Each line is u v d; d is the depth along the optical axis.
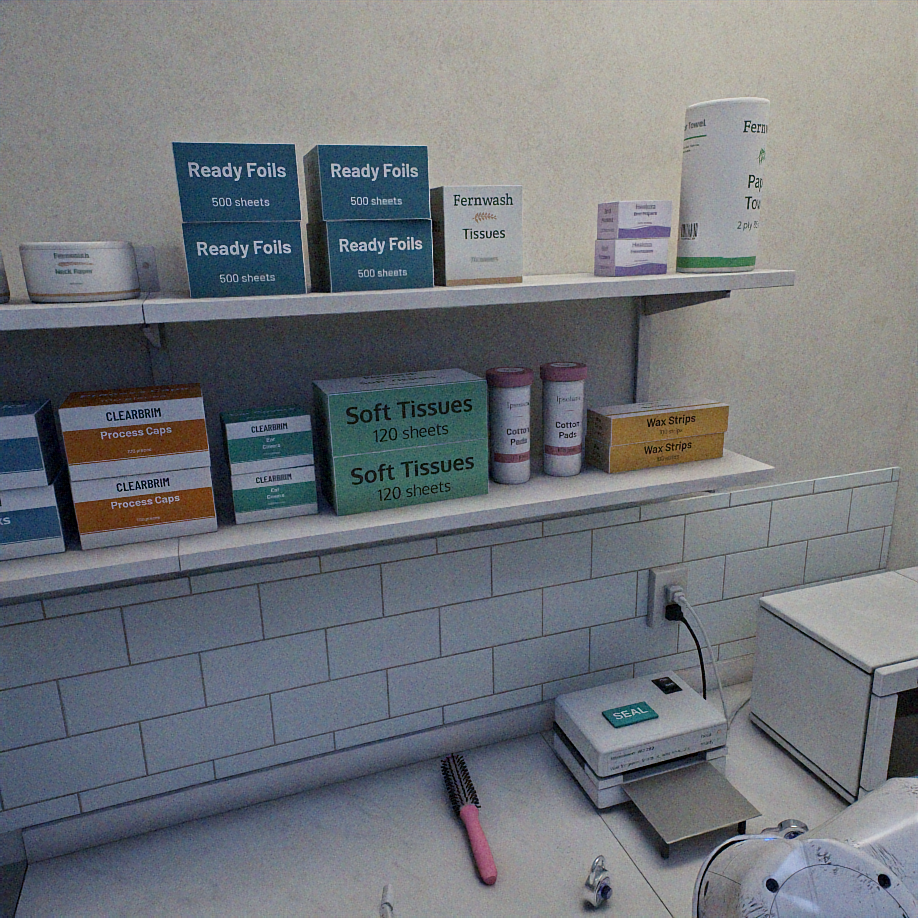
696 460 1.241
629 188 1.253
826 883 0.443
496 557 1.345
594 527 1.396
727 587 1.540
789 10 1.263
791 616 1.335
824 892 0.441
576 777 1.319
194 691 1.225
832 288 1.439
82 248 0.856
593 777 1.254
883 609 1.350
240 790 1.290
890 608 1.353
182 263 1.063
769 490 1.509
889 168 1.409
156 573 0.924
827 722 1.281
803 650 1.312
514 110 1.158
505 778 1.349
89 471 0.925
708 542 1.493
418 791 1.324
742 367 1.420
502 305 1.233
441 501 1.086
